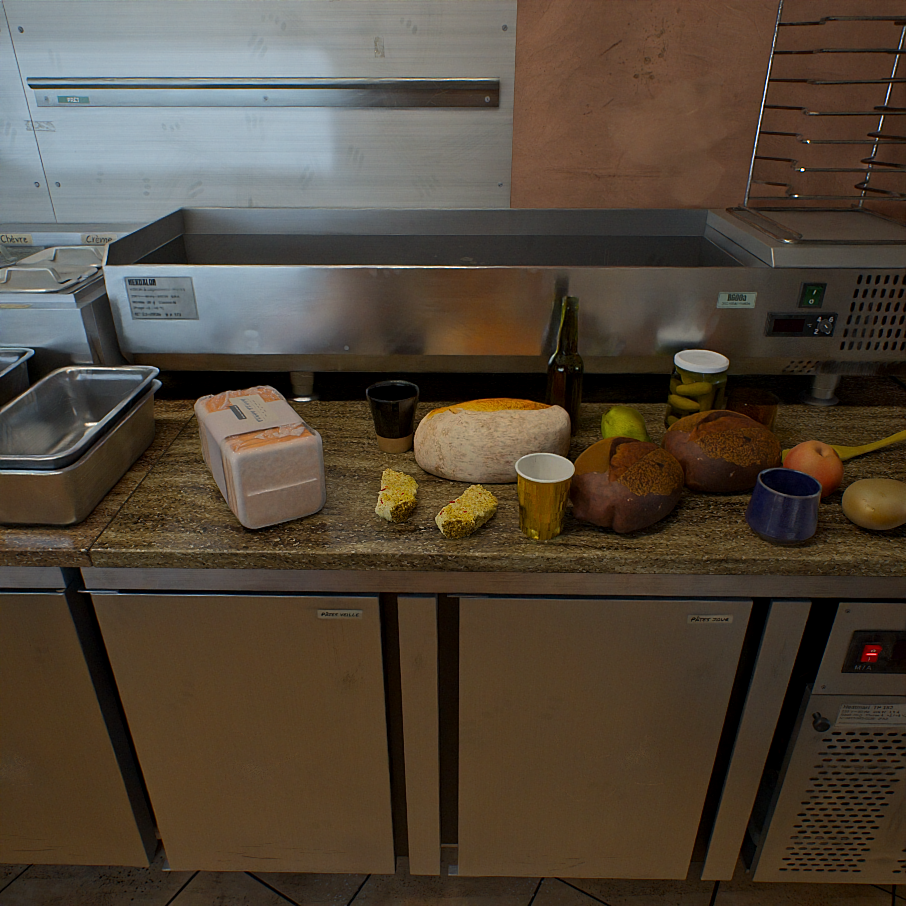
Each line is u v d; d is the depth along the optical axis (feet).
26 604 3.396
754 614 3.474
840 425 4.222
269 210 5.005
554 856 4.189
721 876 4.245
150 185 5.014
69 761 3.894
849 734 3.965
